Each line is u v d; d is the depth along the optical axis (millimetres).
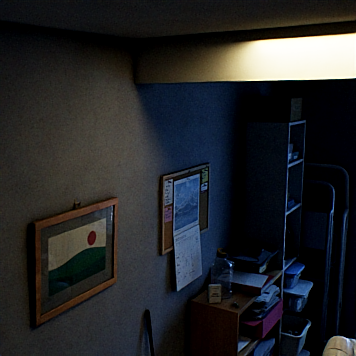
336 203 3697
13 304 1720
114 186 2165
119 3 1290
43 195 1802
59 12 1424
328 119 3663
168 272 2635
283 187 3230
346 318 3749
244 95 3325
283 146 3200
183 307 2815
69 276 1940
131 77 2207
